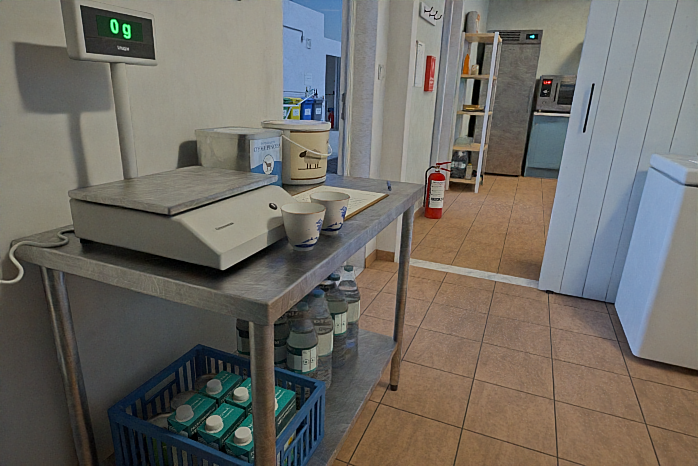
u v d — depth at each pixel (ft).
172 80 3.625
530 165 20.510
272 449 2.403
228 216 2.463
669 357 5.968
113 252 2.500
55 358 3.032
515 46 18.921
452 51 15.536
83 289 3.154
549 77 19.254
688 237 5.500
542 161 20.287
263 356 2.189
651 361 6.277
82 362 3.237
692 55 6.576
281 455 2.996
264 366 2.210
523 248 10.830
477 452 4.554
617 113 7.150
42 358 2.944
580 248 7.934
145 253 2.504
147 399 3.916
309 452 3.476
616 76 7.018
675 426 5.021
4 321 2.681
